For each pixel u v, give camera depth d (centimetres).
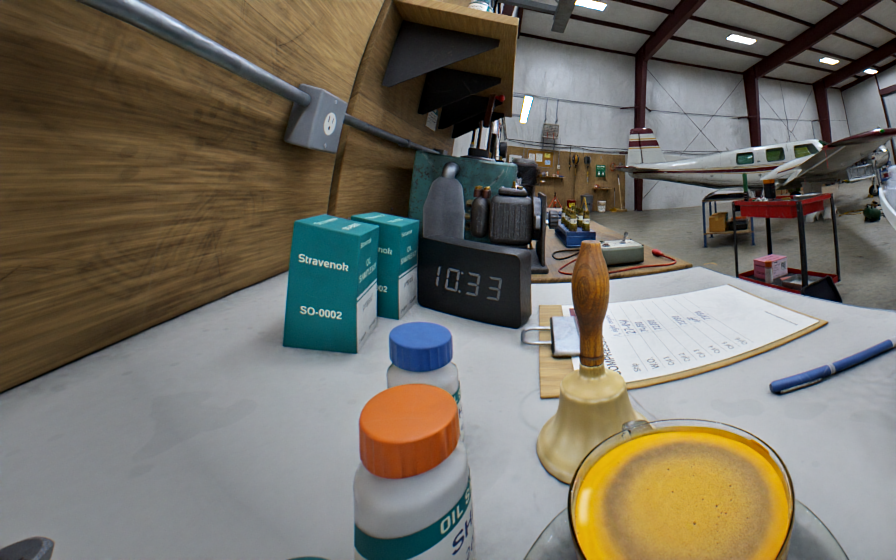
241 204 13.3
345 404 6.9
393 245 23.3
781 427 10.9
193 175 8.8
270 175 18.2
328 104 27.6
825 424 10.3
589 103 1138.8
